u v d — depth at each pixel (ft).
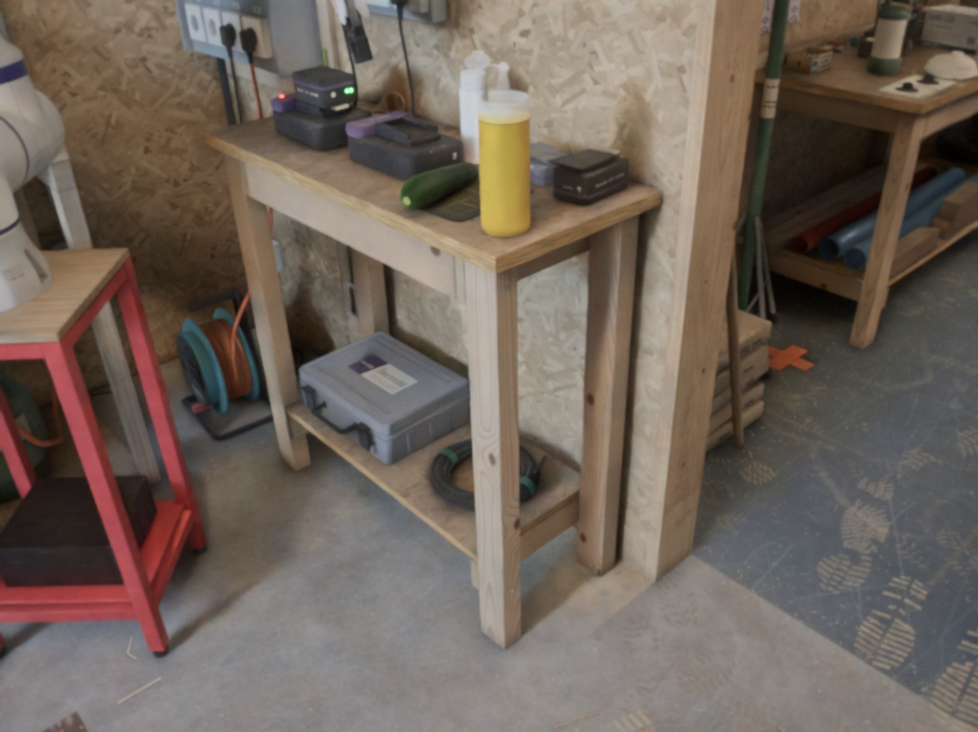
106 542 5.191
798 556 6.059
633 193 4.512
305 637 5.567
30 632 5.650
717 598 5.752
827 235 8.944
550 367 5.876
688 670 5.260
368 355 6.639
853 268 8.492
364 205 4.537
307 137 5.299
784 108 8.349
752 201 7.794
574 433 5.953
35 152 4.682
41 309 4.400
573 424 5.923
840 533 6.244
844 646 5.372
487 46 5.157
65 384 4.337
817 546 6.138
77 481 5.706
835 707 4.998
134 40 7.229
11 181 4.447
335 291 7.837
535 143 4.808
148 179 7.773
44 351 4.233
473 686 5.208
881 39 7.807
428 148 4.705
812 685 5.134
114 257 4.939
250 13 6.377
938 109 7.496
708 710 5.012
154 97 7.528
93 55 7.054
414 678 5.270
